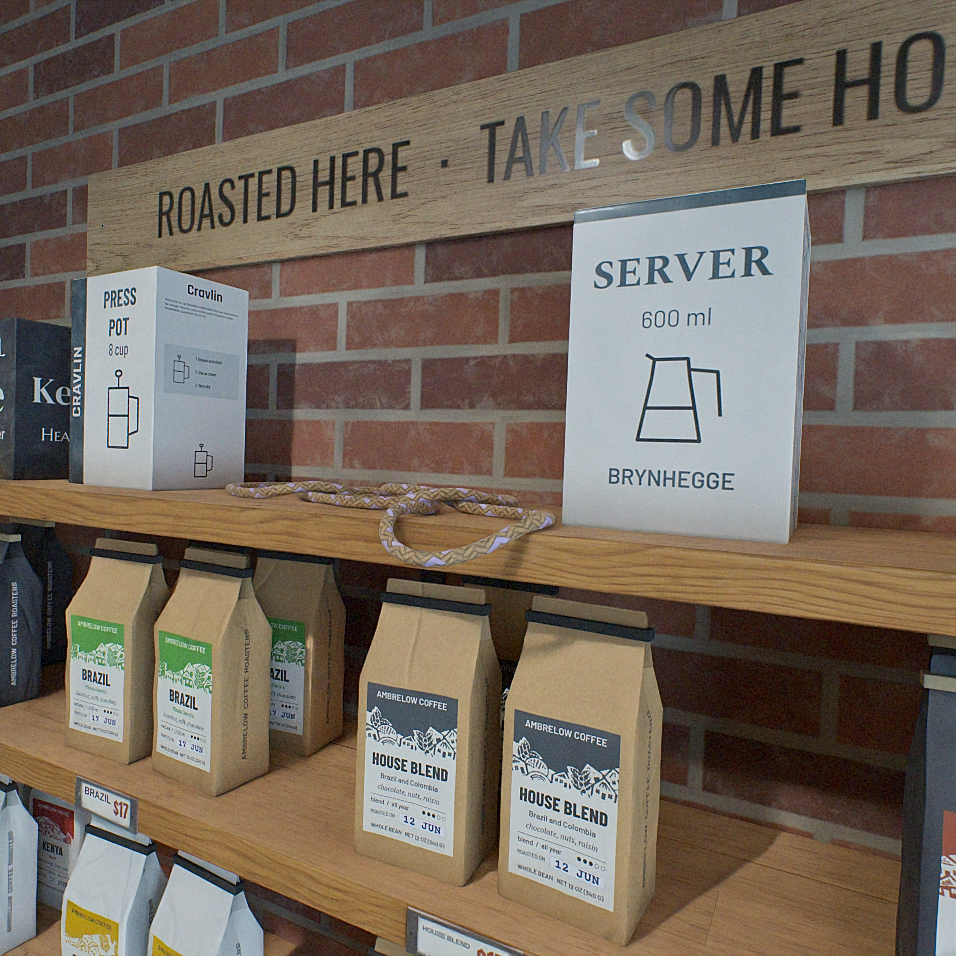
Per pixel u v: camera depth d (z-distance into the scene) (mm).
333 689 744
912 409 555
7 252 1132
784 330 426
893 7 548
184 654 640
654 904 495
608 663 474
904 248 556
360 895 503
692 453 452
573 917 467
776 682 603
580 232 485
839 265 578
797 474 505
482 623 535
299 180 830
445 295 752
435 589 545
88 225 1016
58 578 969
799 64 579
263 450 877
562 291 690
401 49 775
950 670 388
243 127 888
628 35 657
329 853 543
